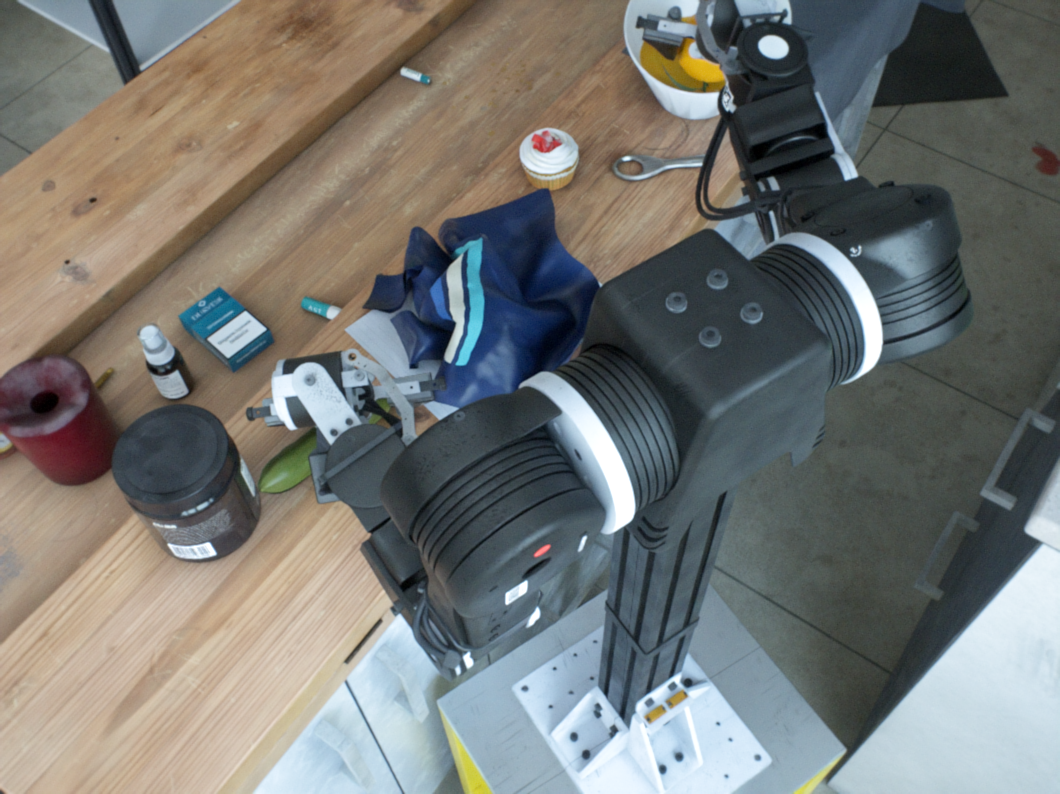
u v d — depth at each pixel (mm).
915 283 645
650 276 604
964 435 1982
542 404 580
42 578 977
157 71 1321
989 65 2560
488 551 542
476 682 1253
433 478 558
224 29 1365
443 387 929
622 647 996
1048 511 892
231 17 1379
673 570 828
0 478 1037
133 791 835
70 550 992
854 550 1854
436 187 1249
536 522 543
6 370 1067
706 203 976
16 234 1171
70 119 2512
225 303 1126
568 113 1266
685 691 1085
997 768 1254
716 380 563
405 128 1307
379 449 776
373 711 1145
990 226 2274
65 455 978
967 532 1745
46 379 982
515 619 718
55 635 909
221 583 933
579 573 1669
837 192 766
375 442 774
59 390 979
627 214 1172
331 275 1176
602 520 586
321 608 918
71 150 1244
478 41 1398
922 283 647
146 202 1195
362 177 1260
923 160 2389
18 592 969
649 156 1213
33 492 1028
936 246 638
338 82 1304
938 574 1826
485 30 1410
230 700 874
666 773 1175
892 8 1440
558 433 603
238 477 898
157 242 1161
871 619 1783
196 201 1194
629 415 580
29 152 2452
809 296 620
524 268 1109
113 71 2607
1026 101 2492
